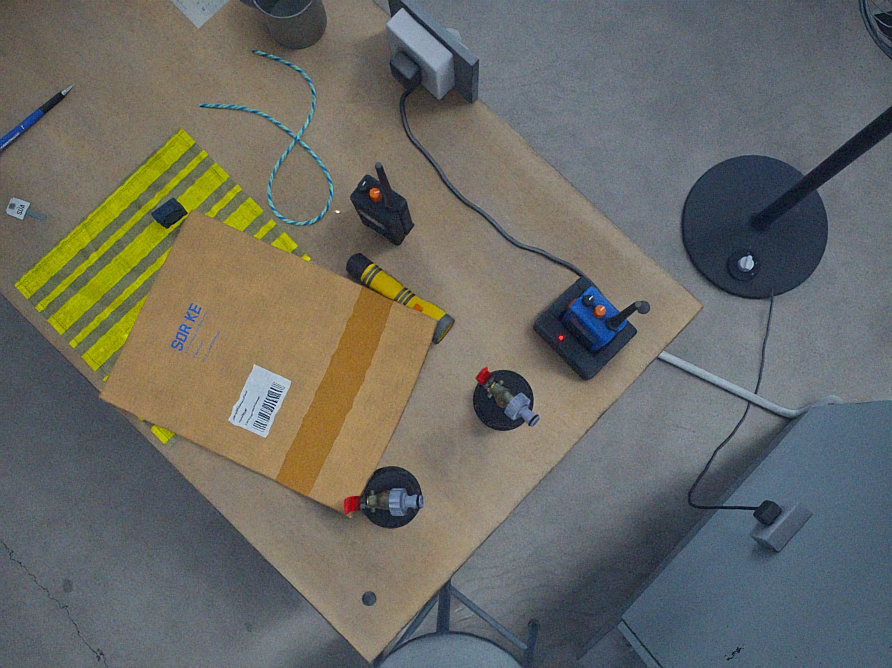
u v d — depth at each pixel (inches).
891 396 71.58
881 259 72.78
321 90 41.66
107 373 40.21
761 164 72.92
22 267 40.79
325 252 40.84
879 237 72.97
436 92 40.05
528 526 70.53
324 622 69.76
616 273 40.72
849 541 44.88
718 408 71.50
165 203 39.65
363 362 39.87
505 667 46.50
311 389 39.97
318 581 39.27
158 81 41.72
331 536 39.48
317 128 41.47
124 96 41.64
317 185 41.18
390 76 41.73
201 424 39.69
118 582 70.11
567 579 70.09
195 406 39.85
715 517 66.95
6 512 70.70
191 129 41.47
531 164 41.27
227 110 41.56
